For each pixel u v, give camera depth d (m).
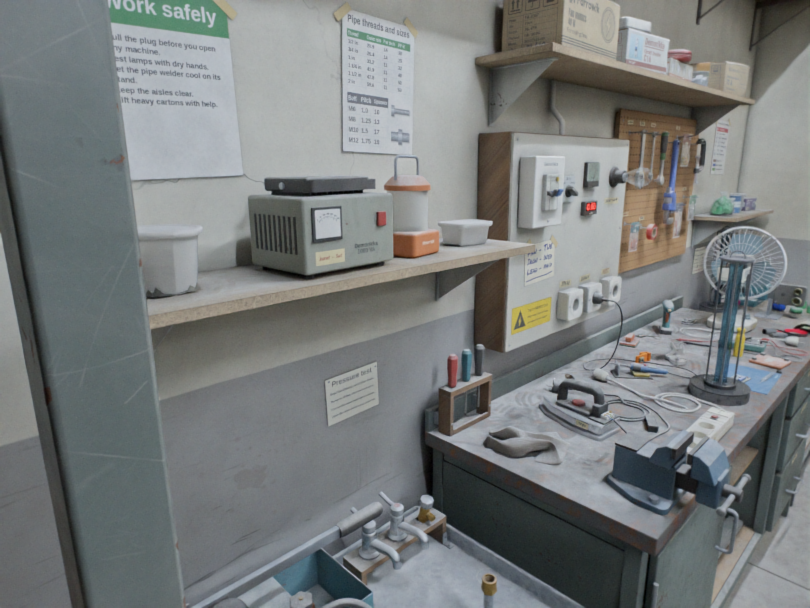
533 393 1.638
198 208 0.917
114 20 0.782
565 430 1.407
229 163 0.938
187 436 0.973
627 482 1.145
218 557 1.061
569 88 1.657
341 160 1.107
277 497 1.138
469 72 1.331
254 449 1.077
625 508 1.084
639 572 1.054
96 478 0.188
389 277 0.928
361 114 1.119
